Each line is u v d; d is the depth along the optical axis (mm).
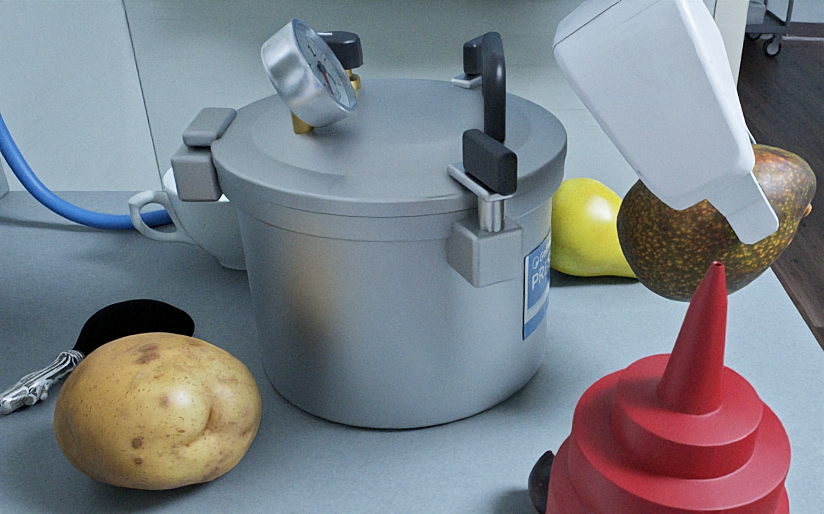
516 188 355
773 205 382
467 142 364
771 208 359
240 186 380
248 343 498
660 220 385
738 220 361
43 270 555
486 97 402
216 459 373
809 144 3388
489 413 455
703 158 294
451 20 972
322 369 421
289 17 948
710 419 175
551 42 999
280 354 434
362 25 963
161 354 366
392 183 374
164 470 357
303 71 366
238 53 961
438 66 997
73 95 802
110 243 591
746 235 364
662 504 166
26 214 621
